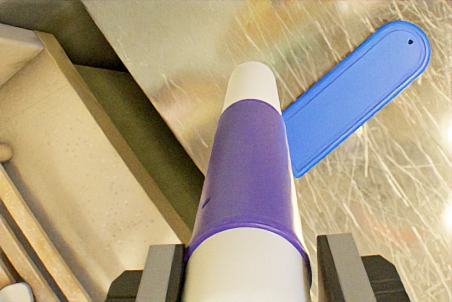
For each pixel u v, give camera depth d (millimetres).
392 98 402
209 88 429
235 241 125
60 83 493
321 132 406
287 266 121
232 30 430
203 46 432
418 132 405
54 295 446
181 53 434
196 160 425
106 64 693
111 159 481
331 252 126
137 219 474
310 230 409
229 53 429
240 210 137
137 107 626
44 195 487
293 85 420
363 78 405
